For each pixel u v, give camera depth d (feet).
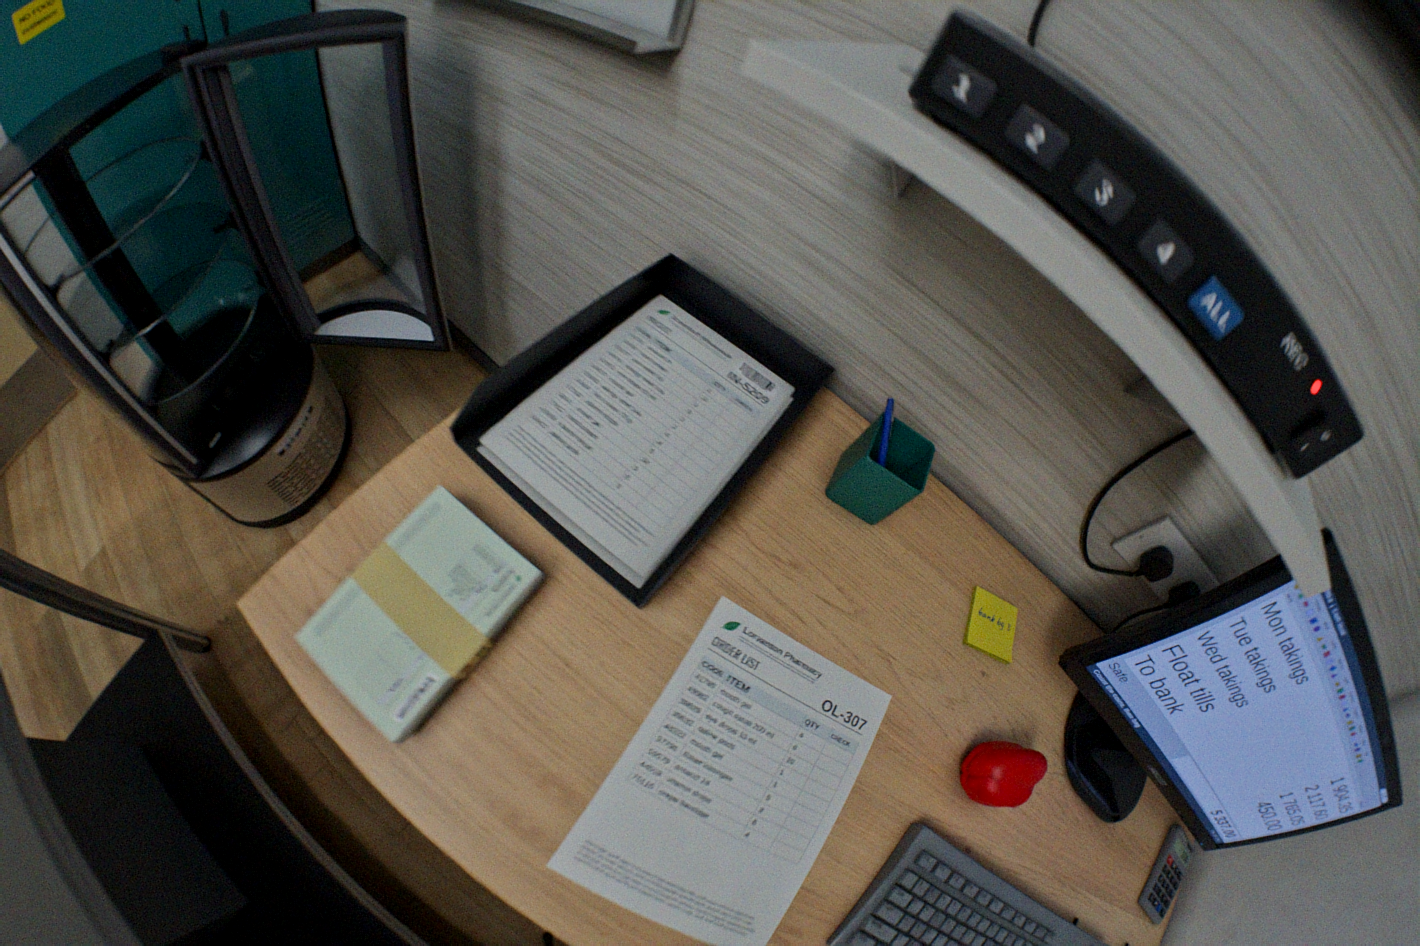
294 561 1.187
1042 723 1.519
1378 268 0.446
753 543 1.628
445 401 4.188
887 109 0.556
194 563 2.775
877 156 1.327
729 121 1.535
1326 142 0.423
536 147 2.165
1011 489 1.787
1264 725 0.791
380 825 2.402
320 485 3.331
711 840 1.125
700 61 1.421
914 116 0.579
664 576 1.337
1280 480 0.462
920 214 1.370
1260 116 0.533
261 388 2.730
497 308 3.531
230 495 2.594
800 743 1.327
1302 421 0.405
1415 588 0.532
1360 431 0.325
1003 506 1.863
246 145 1.673
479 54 1.916
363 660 1.032
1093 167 0.461
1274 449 0.485
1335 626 0.580
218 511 3.052
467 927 2.182
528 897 0.925
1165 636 1.027
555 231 2.520
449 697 1.156
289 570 1.169
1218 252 0.406
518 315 3.390
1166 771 1.131
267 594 1.111
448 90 2.224
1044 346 1.364
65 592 1.184
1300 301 0.686
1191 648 0.971
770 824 1.180
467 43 1.900
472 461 1.515
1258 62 0.455
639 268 2.325
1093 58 0.756
